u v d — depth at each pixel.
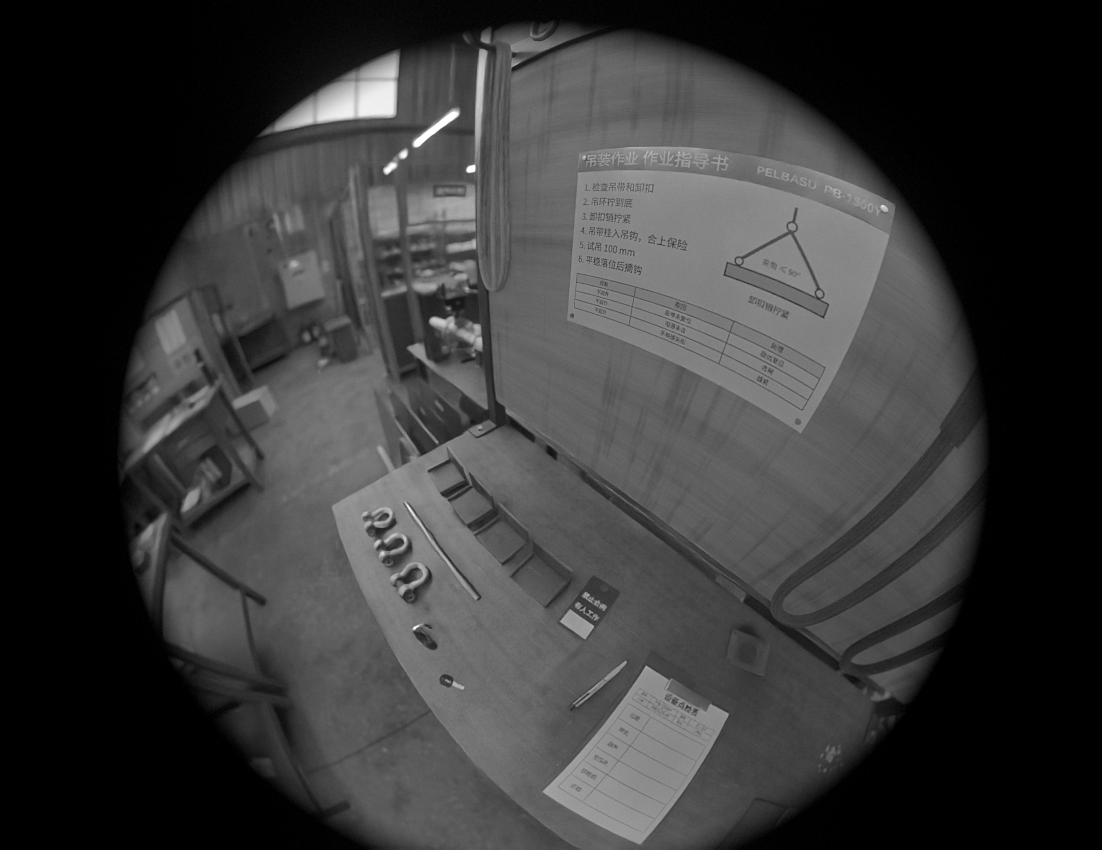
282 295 3.014
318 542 1.298
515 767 0.276
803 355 0.231
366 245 1.600
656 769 0.265
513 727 0.330
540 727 0.334
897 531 0.186
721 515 0.425
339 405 2.324
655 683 0.387
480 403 1.088
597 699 0.373
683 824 0.172
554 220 0.374
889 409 0.168
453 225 4.215
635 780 0.254
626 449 0.528
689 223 0.247
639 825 0.184
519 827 0.457
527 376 0.650
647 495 0.543
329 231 2.957
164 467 0.916
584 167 0.281
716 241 0.238
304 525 1.360
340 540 1.336
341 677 0.813
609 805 0.221
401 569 0.527
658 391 0.416
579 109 0.214
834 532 0.270
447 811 0.474
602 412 0.529
